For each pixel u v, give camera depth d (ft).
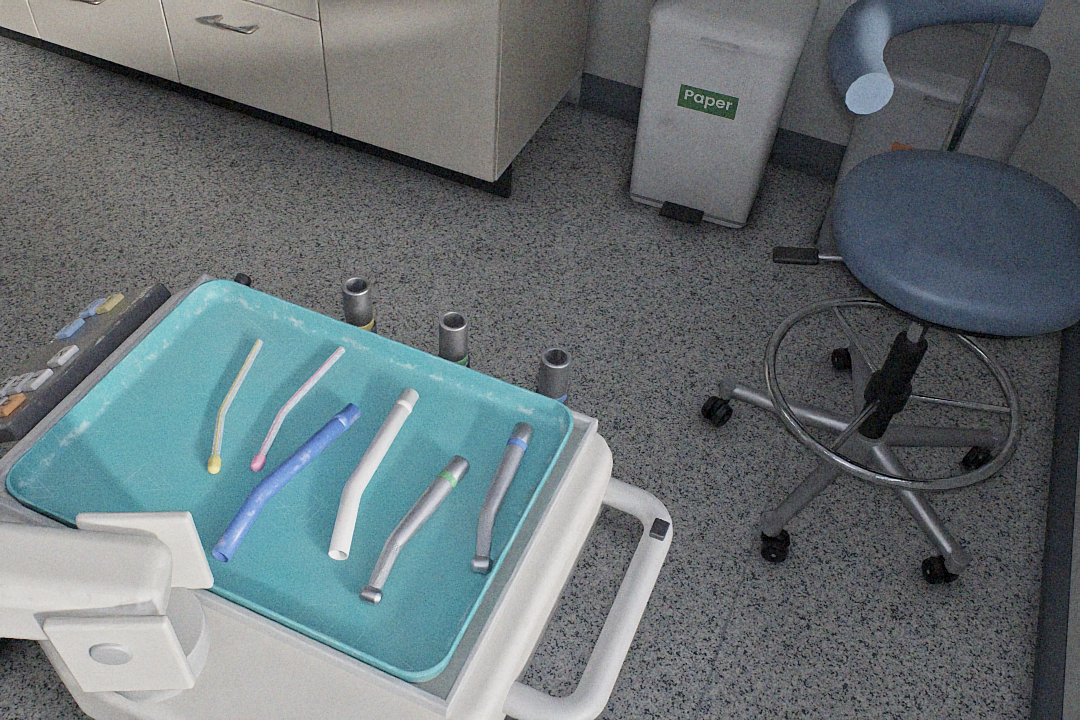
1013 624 5.463
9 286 6.796
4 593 1.674
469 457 2.399
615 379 6.546
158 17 7.636
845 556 5.702
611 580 5.499
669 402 6.435
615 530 5.728
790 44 6.533
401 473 2.353
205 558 1.956
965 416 6.510
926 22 4.550
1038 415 6.556
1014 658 5.321
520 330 6.807
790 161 8.301
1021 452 6.325
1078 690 4.679
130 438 2.375
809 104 7.900
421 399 2.516
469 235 7.471
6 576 1.680
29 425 2.414
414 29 6.731
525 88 7.327
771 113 6.917
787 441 6.269
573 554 2.330
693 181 7.535
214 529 2.216
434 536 2.239
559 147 8.335
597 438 2.486
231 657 2.025
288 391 2.507
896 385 5.405
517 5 6.624
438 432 2.446
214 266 7.062
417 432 2.442
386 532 2.238
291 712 1.954
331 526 2.240
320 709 1.962
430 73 6.926
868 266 4.452
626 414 6.342
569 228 7.601
